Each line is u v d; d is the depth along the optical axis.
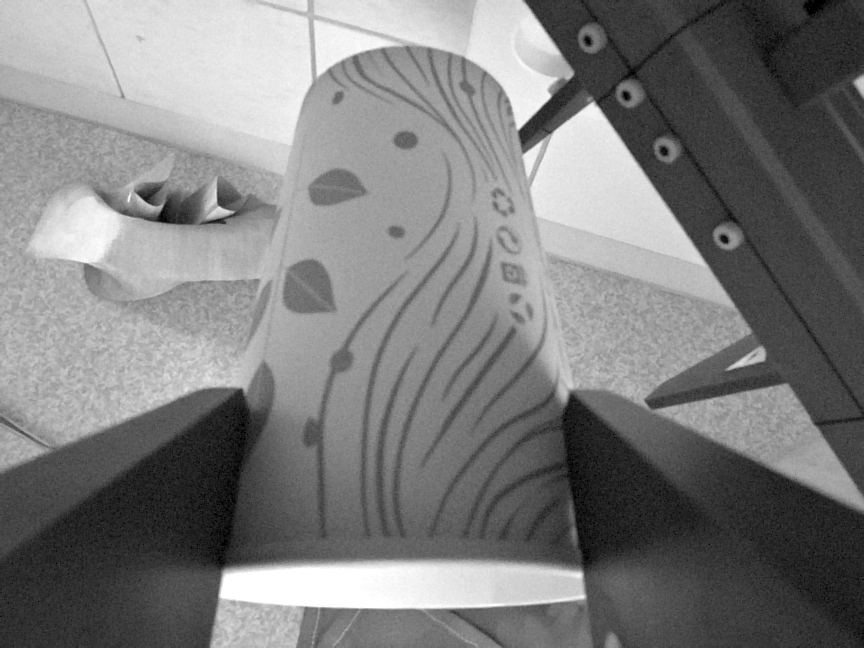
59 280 0.500
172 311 0.499
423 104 0.146
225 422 0.108
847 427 0.131
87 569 0.063
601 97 0.133
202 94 0.501
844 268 0.114
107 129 0.552
